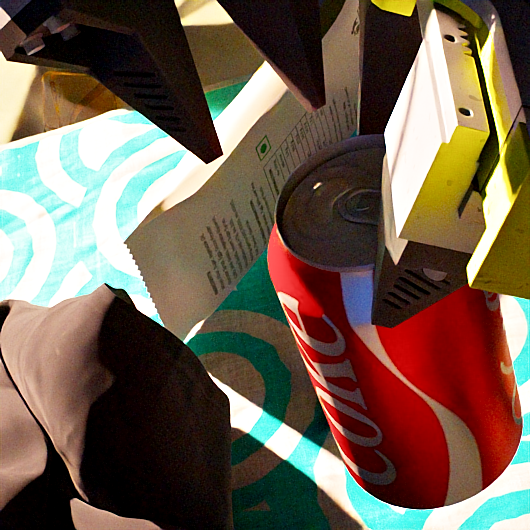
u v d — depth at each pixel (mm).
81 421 508
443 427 419
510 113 286
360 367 397
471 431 426
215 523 521
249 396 592
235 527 555
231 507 533
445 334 391
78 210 682
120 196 678
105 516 515
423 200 303
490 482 449
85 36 400
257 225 607
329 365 405
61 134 718
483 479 446
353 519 544
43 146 716
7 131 912
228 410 554
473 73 305
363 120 413
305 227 393
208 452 532
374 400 409
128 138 702
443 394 408
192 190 570
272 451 573
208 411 540
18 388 611
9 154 719
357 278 377
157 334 515
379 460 435
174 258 582
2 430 554
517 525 525
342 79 626
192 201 569
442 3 317
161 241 574
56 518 535
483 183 295
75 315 516
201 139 399
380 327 382
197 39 919
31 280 662
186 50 394
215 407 545
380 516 542
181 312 606
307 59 427
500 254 280
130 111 714
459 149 293
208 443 534
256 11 433
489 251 280
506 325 581
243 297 624
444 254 313
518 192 269
